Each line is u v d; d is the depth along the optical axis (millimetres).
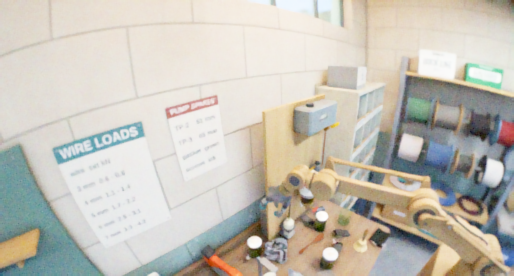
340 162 619
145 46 494
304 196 971
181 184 709
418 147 1388
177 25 540
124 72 474
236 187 925
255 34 764
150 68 526
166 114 605
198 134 707
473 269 299
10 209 260
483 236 317
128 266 599
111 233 534
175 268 774
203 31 608
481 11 751
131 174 559
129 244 593
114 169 515
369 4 1516
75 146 415
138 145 558
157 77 550
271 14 790
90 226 478
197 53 619
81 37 356
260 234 1086
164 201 668
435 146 1294
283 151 875
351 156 1145
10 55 221
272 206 938
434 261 517
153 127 584
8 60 220
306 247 948
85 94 410
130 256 602
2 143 247
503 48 709
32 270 296
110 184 513
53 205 381
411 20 1283
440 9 1036
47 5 254
